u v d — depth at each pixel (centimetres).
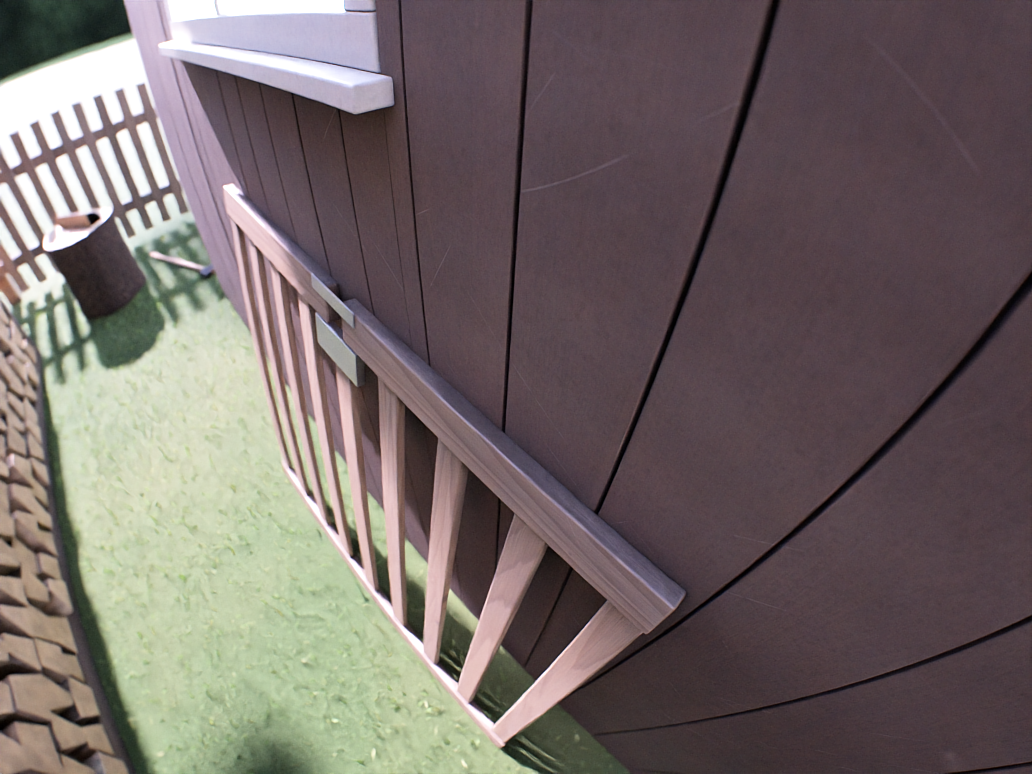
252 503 131.3
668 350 24.0
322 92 30.0
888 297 14.1
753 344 19.8
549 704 60.2
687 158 17.5
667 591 33.7
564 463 38.2
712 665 37.0
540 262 27.8
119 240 185.5
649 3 14.6
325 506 118.0
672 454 27.8
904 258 13.1
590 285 25.7
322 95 30.2
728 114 15.2
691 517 29.3
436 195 32.1
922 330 13.6
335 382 91.7
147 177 220.2
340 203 45.8
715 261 19.2
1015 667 14.5
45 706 62.8
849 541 20.3
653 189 19.5
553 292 28.4
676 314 23.0
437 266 37.2
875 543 19.1
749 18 12.5
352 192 42.4
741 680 34.5
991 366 12.0
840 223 14.3
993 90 8.3
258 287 84.5
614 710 68.4
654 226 20.6
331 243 53.7
